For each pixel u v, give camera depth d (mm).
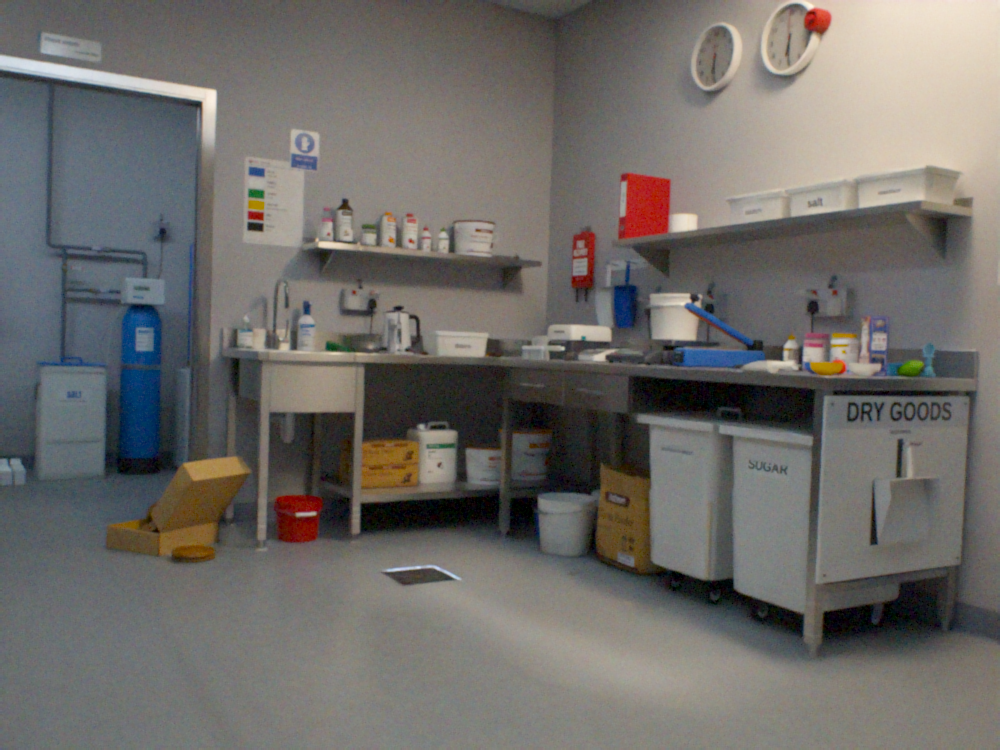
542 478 5142
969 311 3268
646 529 3915
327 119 4874
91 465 6023
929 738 2346
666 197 4622
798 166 3940
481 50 5306
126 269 6561
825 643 3096
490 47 5333
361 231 4856
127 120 6520
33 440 6317
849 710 2514
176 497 3941
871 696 2624
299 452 4881
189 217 6757
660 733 2319
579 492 4793
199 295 4586
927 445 3136
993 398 3189
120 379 6574
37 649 2771
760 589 3209
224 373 4669
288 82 4763
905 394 3483
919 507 3099
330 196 4902
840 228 3666
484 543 4475
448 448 4898
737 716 2445
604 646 2984
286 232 4793
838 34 3770
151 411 6290
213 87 4580
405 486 4704
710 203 4395
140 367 6233
